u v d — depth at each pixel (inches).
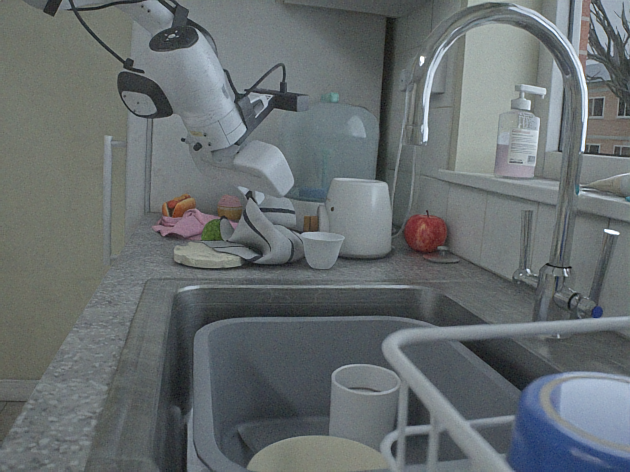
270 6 51.32
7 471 11.23
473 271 35.36
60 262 76.74
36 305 76.89
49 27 70.83
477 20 19.68
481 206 36.86
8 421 72.05
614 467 5.75
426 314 30.25
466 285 31.22
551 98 40.13
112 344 19.28
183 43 27.03
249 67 51.91
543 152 40.90
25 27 70.04
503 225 34.03
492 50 40.65
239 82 51.94
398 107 53.07
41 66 71.51
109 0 30.59
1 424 71.02
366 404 22.93
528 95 42.00
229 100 30.08
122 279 27.87
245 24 51.09
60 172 74.65
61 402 14.66
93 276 78.22
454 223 40.80
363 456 20.92
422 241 39.81
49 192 74.73
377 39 54.28
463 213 39.42
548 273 22.40
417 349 27.56
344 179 39.51
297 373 27.20
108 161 51.62
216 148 30.96
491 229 35.47
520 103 34.47
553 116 40.43
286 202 37.09
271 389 26.92
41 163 73.79
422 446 25.39
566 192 21.97
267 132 53.41
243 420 26.41
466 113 41.03
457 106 41.28
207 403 17.89
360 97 54.93
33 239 75.26
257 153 31.51
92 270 78.05
